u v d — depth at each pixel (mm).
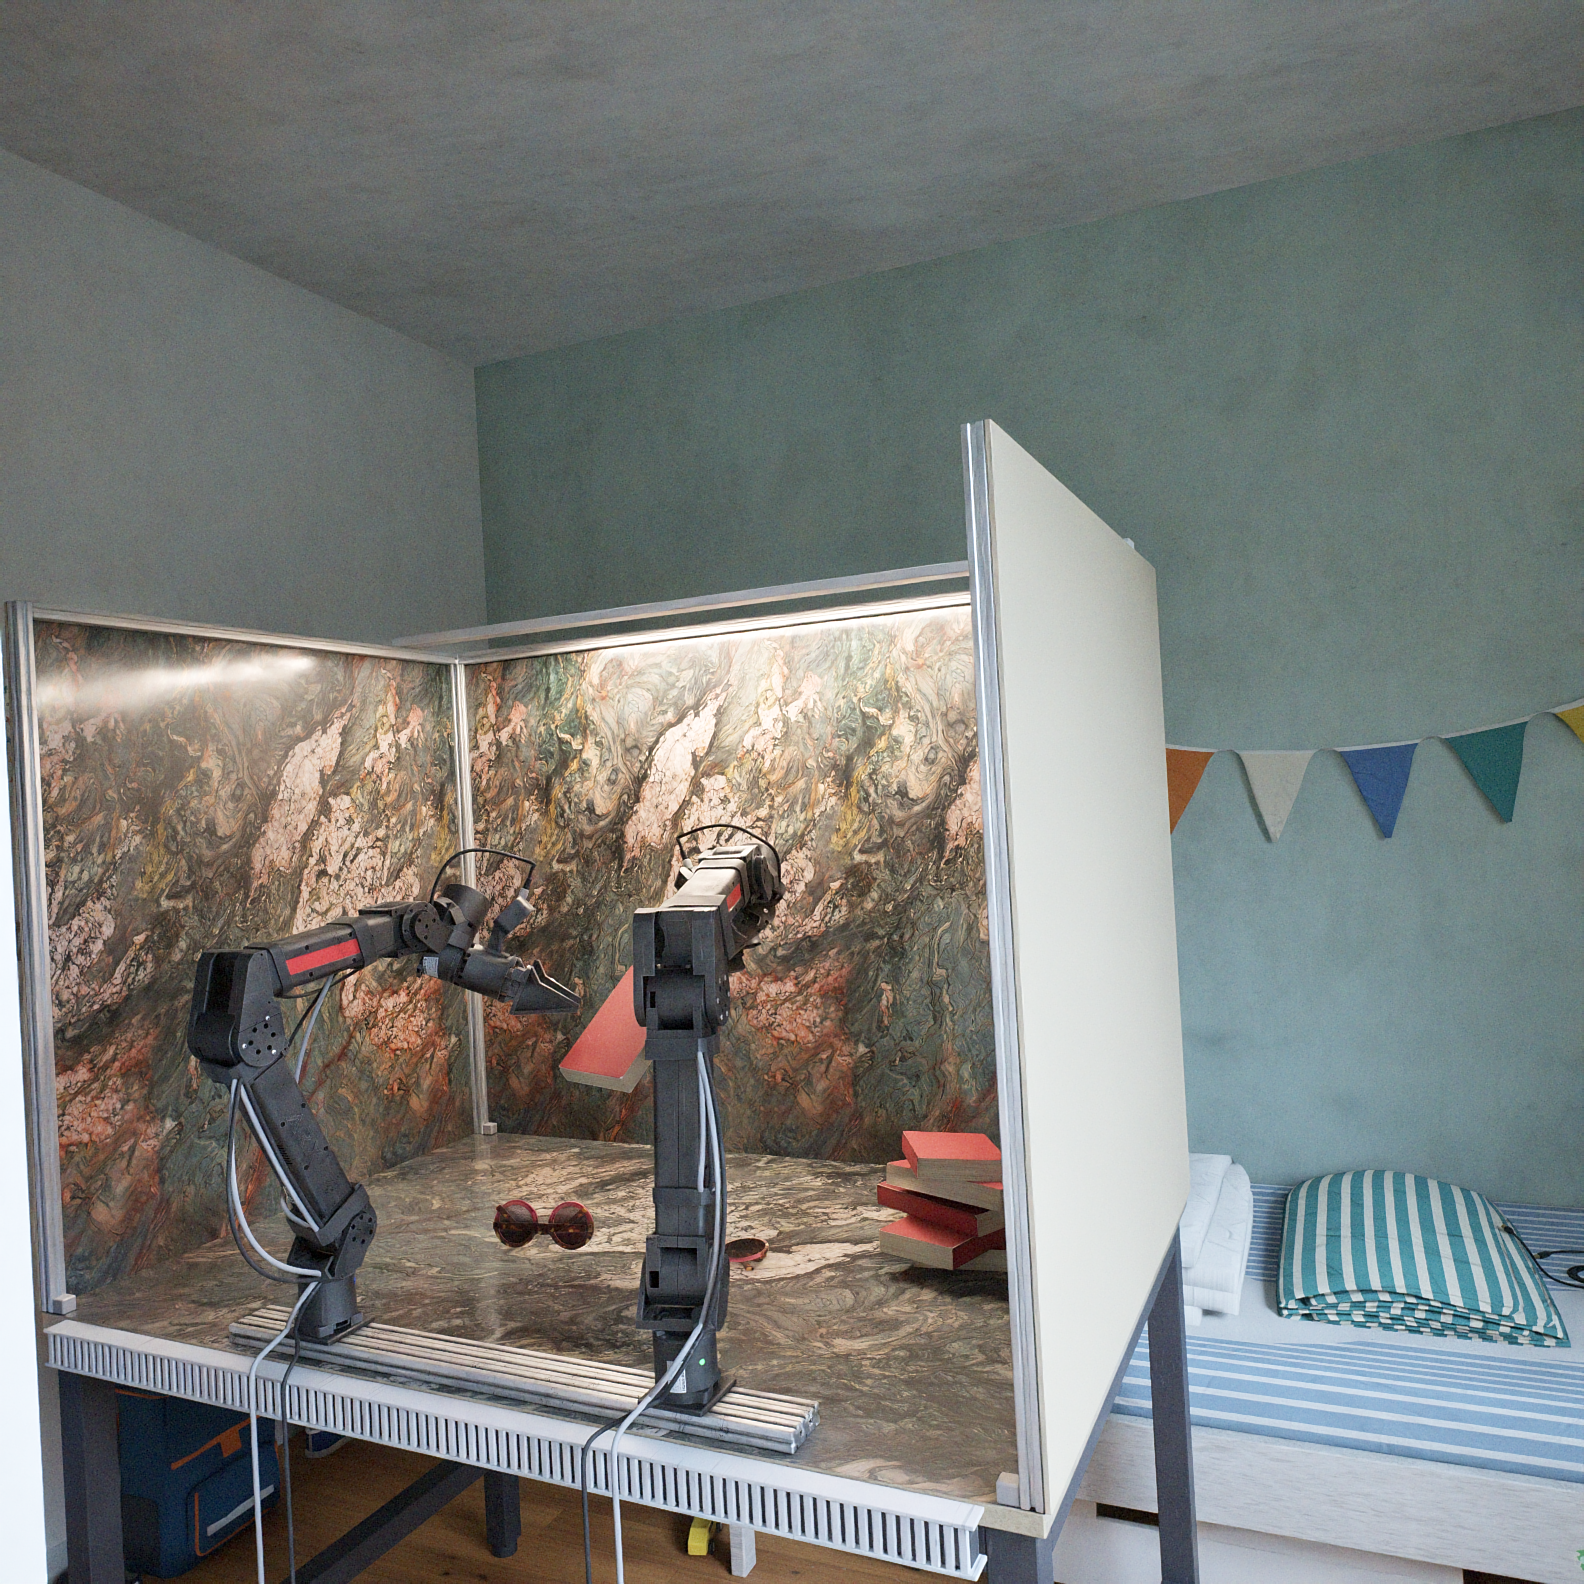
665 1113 1201
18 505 2246
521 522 3429
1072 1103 1126
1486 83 2305
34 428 2282
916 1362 1266
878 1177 1880
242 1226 1224
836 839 1967
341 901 2006
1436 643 2517
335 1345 1336
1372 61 2212
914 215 2709
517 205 2568
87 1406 1520
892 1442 1113
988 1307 1390
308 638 1947
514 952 2244
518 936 2239
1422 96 2337
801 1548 2193
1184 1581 1702
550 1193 1889
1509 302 2456
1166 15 2046
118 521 2431
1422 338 2519
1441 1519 1683
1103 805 1326
